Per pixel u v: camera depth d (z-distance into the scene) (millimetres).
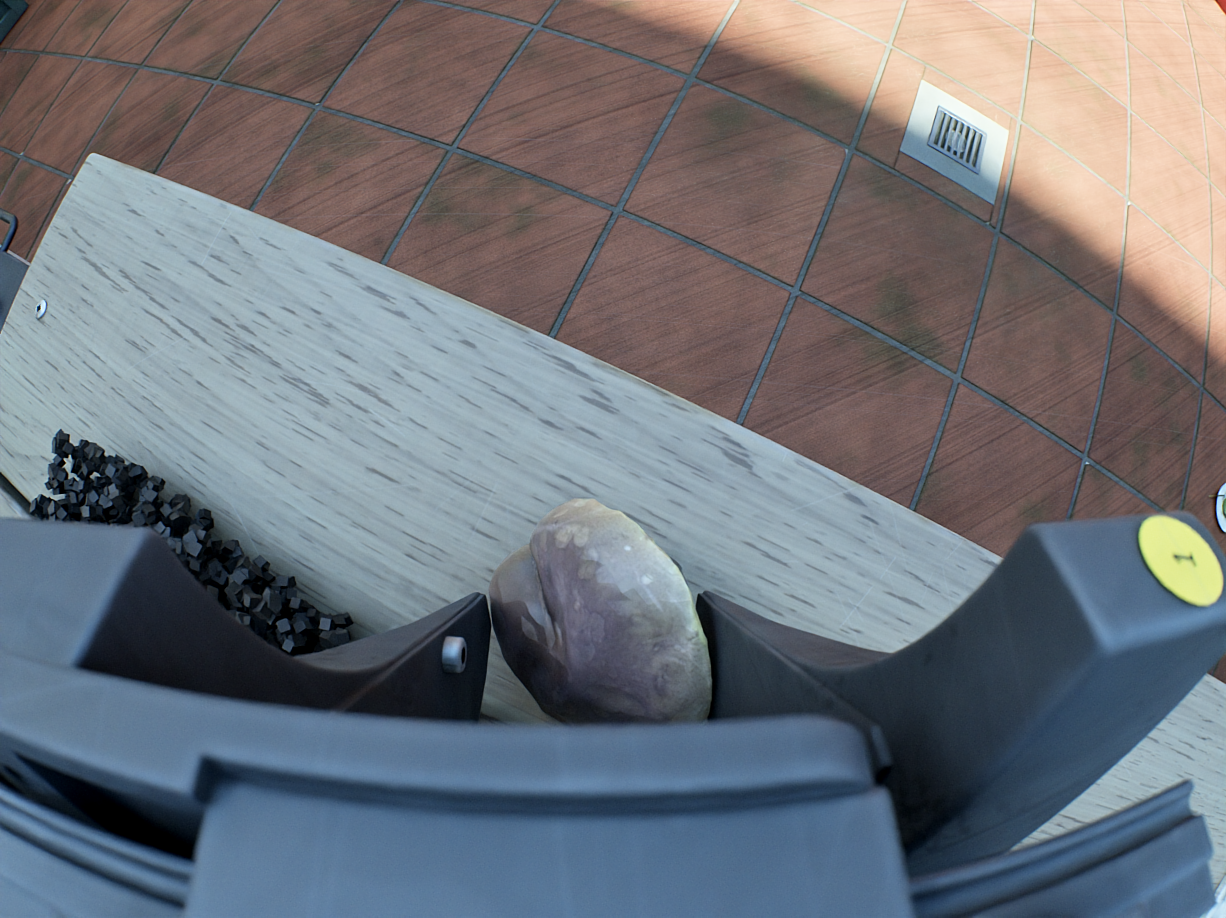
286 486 165
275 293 170
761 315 991
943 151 1021
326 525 164
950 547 162
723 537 163
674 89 1036
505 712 159
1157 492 960
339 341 169
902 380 981
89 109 1060
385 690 76
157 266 172
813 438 971
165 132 1042
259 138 1034
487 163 1022
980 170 1021
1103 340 989
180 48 1069
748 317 991
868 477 965
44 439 166
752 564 162
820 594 161
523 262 1001
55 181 1040
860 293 995
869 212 1010
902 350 988
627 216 1011
